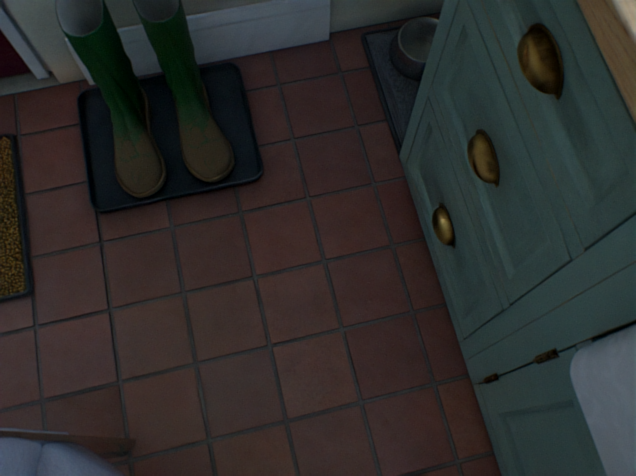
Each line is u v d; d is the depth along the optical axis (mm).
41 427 1185
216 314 1267
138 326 1256
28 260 1292
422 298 1288
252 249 1318
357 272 1304
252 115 1430
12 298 1264
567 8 548
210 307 1272
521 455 949
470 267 988
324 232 1334
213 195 1359
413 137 1136
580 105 568
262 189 1366
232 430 1190
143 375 1225
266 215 1345
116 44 1154
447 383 1229
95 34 1073
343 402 1212
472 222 925
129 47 1360
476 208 892
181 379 1221
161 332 1253
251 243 1322
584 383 588
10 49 1358
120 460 1168
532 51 597
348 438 1189
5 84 1440
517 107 690
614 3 439
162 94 1438
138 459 1171
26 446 704
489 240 869
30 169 1371
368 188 1372
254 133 1382
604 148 549
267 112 1433
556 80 590
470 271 993
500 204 808
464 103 853
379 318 1272
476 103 811
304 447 1182
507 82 700
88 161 1362
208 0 1311
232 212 1346
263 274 1302
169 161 1379
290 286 1291
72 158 1383
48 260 1300
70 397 1205
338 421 1200
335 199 1361
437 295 1291
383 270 1307
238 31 1398
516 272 801
